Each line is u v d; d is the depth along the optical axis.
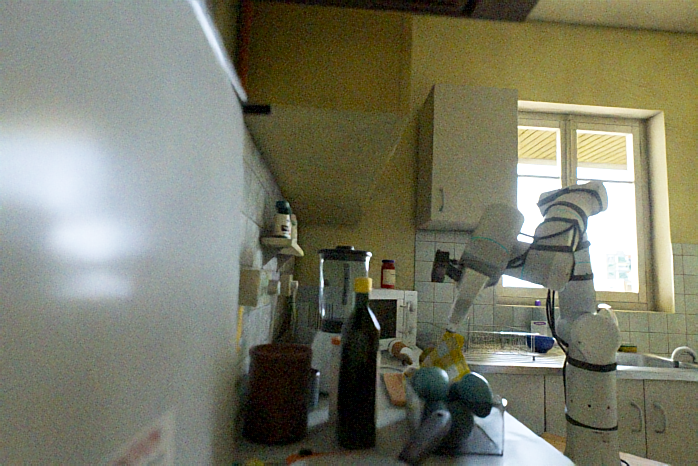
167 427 0.309
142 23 0.267
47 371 0.178
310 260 2.163
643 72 2.411
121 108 0.240
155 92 0.287
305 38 0.746
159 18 0.293
